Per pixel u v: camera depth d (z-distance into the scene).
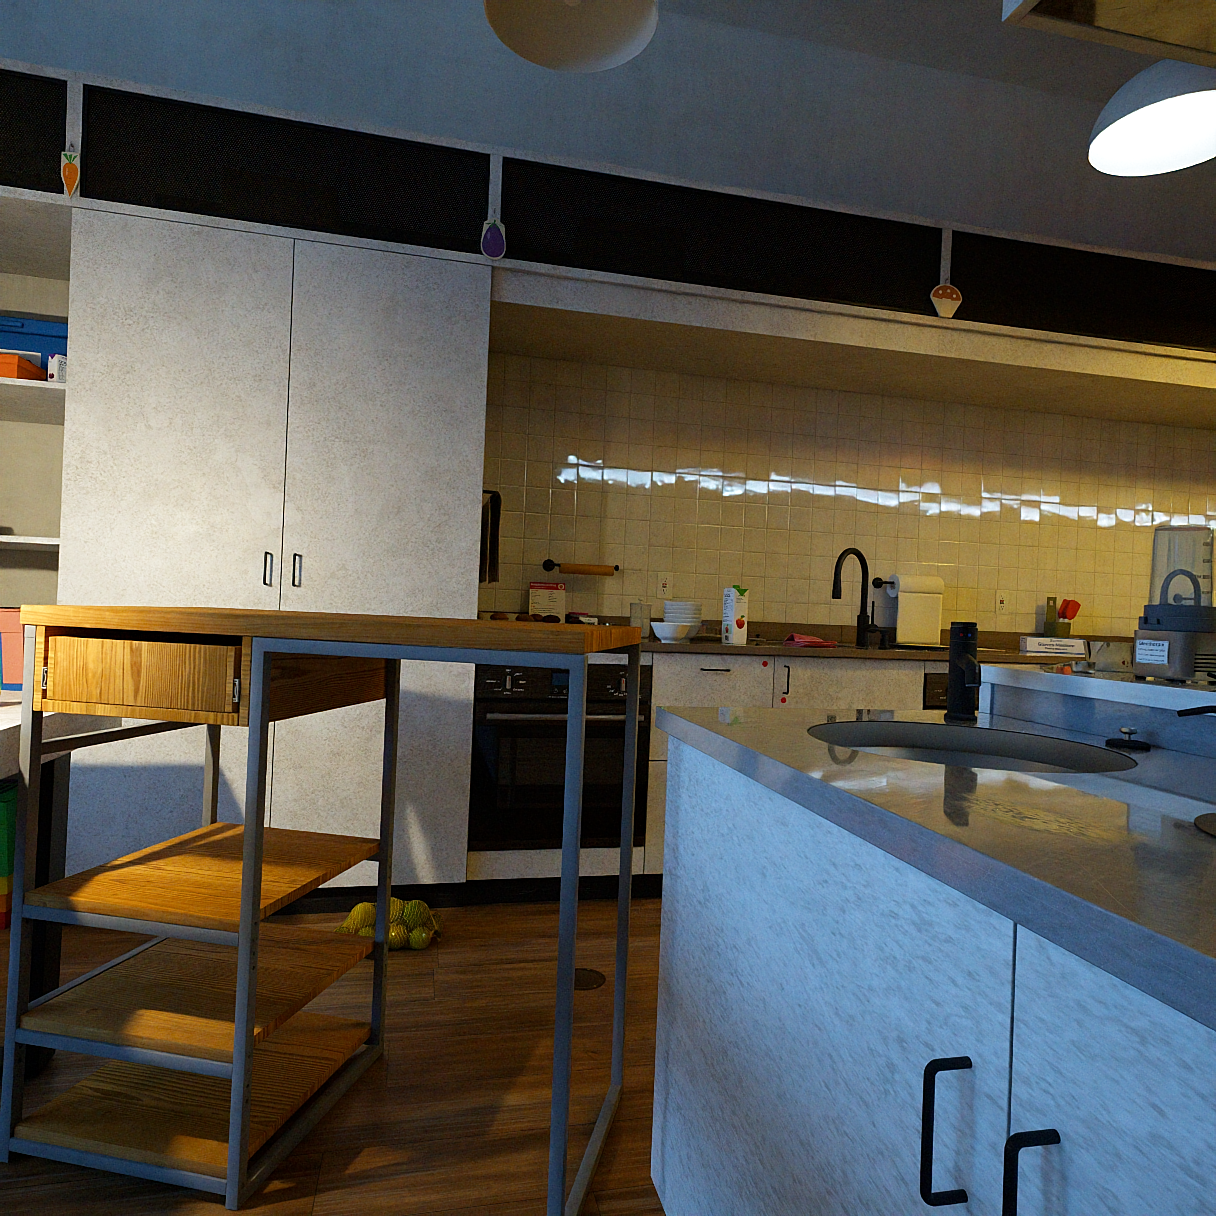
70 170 2.396
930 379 3.477
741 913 1.016
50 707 1.453
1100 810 0.717
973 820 0.659
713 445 3.571
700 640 3.215
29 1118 1.484
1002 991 0.570
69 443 2.414
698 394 3.553
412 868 2.644
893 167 3.754
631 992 2.185
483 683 2.702
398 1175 1.463
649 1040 1.948
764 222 2.905
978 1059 0.591
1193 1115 0.432
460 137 3.316
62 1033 1.447
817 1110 0.814
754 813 0.990
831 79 3.681
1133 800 0.766
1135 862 0.562
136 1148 1.414
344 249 2.581
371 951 1.825
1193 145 2.390
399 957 2.340
